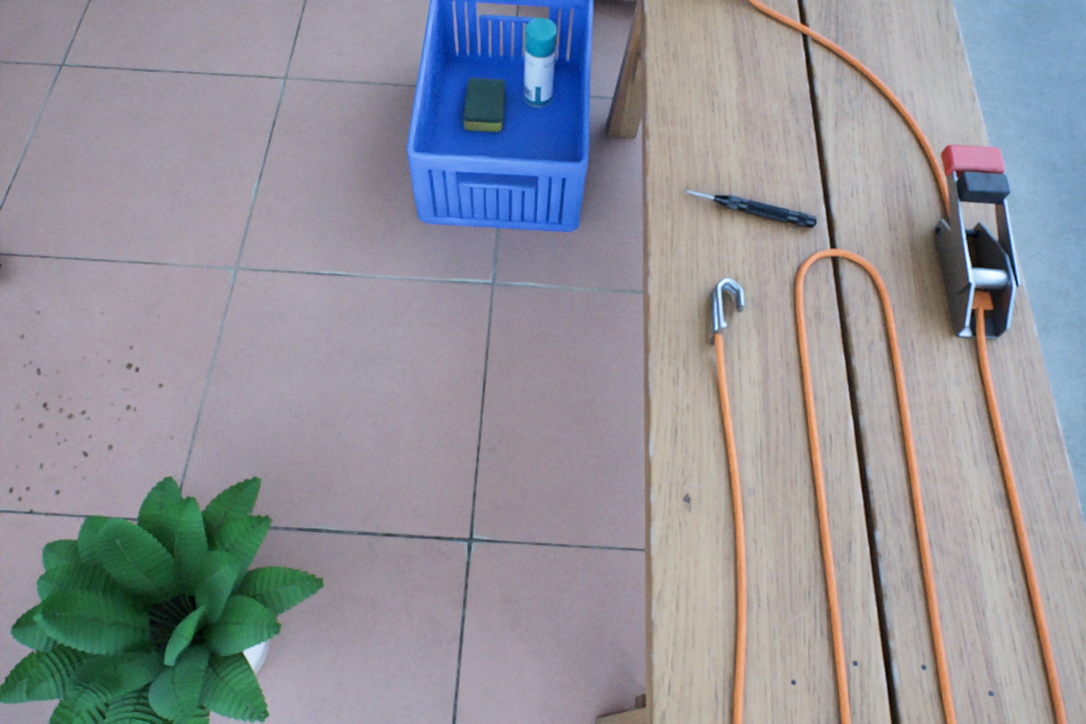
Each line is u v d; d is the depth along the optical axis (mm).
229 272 1255
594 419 1164
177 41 1468
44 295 1227
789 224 786
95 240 1274
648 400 702
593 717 990
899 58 890
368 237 1291
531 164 1154
